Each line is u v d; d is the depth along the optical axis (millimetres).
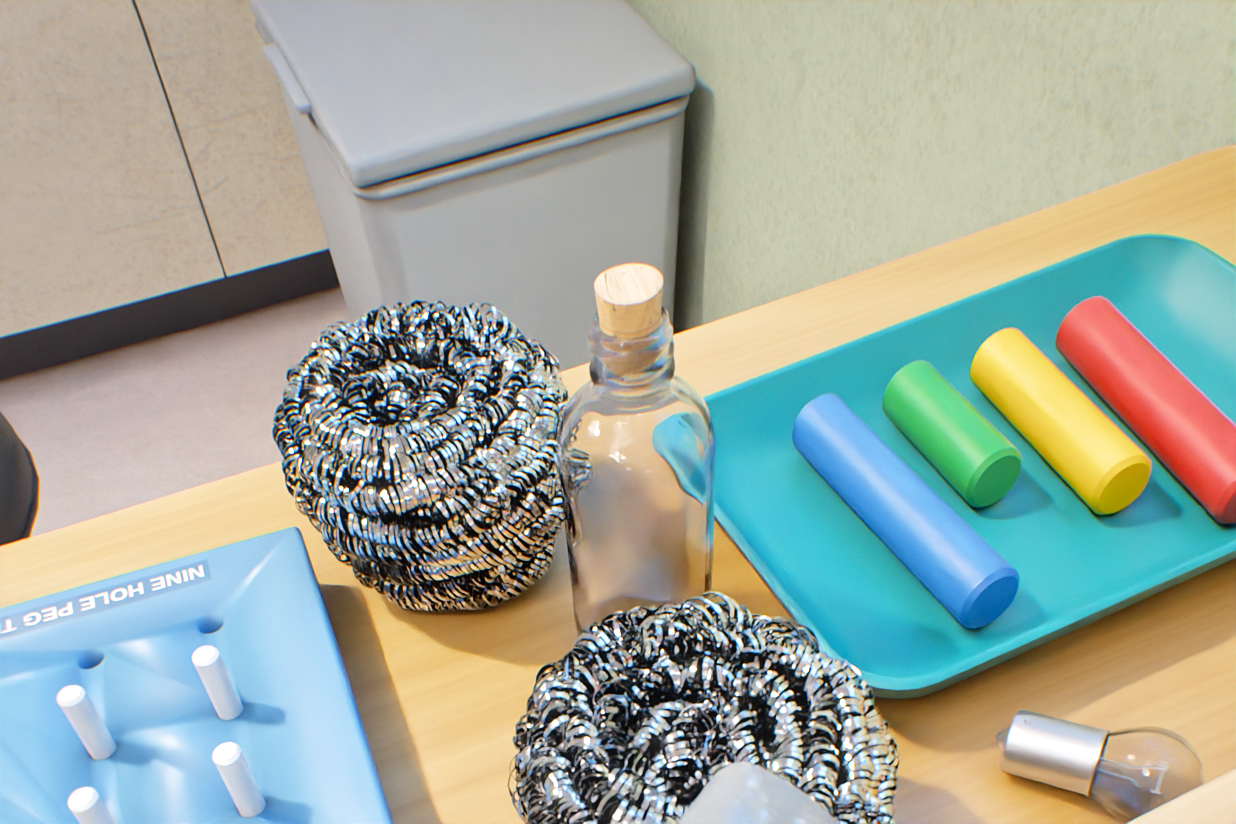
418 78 982
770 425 374
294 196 1693
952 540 320
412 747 318
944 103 735
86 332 1789
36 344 1773
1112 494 341
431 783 310
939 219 774
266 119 1612
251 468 1639
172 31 1507
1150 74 591
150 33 1500
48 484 1640
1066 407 350
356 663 338
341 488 305
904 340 381
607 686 248
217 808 281
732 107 980
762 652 253
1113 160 627
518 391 320
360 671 336
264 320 1849
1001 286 388
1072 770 285
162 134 1576
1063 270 394
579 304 1086
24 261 1614
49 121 1520
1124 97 609
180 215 1650
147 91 1538
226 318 1858
